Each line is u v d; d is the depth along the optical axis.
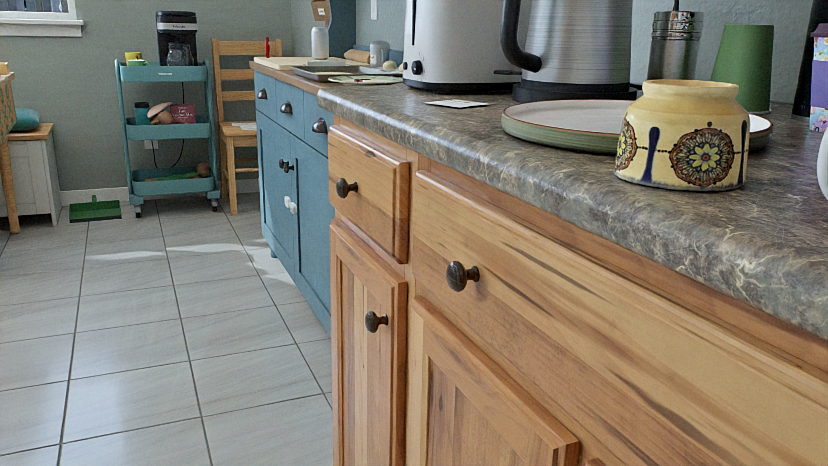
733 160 0.489
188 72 3.468
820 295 0.341
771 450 0.382
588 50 0.934
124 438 1.736
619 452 0.507
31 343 2.222
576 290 0.538
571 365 0.554
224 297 2.612
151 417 1.828
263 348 2.218
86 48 3.627
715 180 0.488
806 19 1.018
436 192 0.771
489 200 0.698
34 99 3.602
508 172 0.609
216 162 4.049
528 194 0.581
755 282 0.375
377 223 0.967
